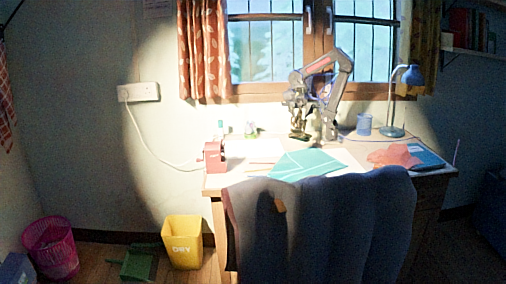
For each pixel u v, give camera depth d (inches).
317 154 50.61
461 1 52.32
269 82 58.16
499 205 57.31
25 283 42.67
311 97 54.17
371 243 32.30
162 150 62.60
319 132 60.78
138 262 65.67
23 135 59.74
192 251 61.92
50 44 52.82
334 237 32.15
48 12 50.20
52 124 59.25
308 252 29.37
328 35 55.15
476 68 58.13
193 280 61.37
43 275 56.65
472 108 61.82
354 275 30.94
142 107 59.11
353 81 59.03
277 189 28.65
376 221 30.88
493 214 59.25
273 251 31.84
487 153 66.75
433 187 43.93
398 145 50.84
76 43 53.36
